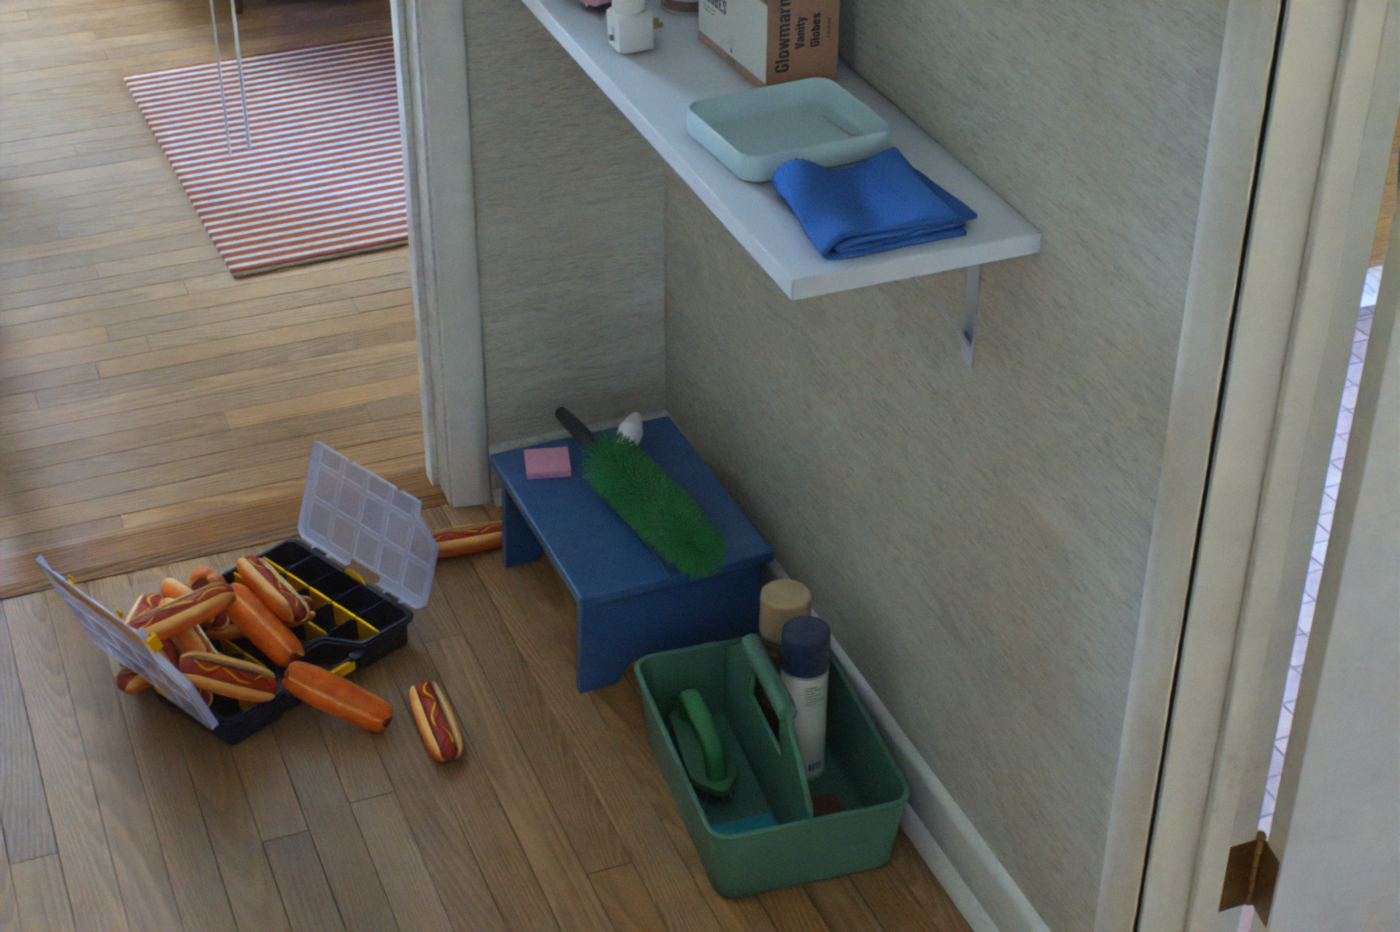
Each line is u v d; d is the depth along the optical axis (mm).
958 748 2492
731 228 2097
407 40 2848
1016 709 2327
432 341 3077
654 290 3137
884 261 2009
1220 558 1922
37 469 3273
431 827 2623
